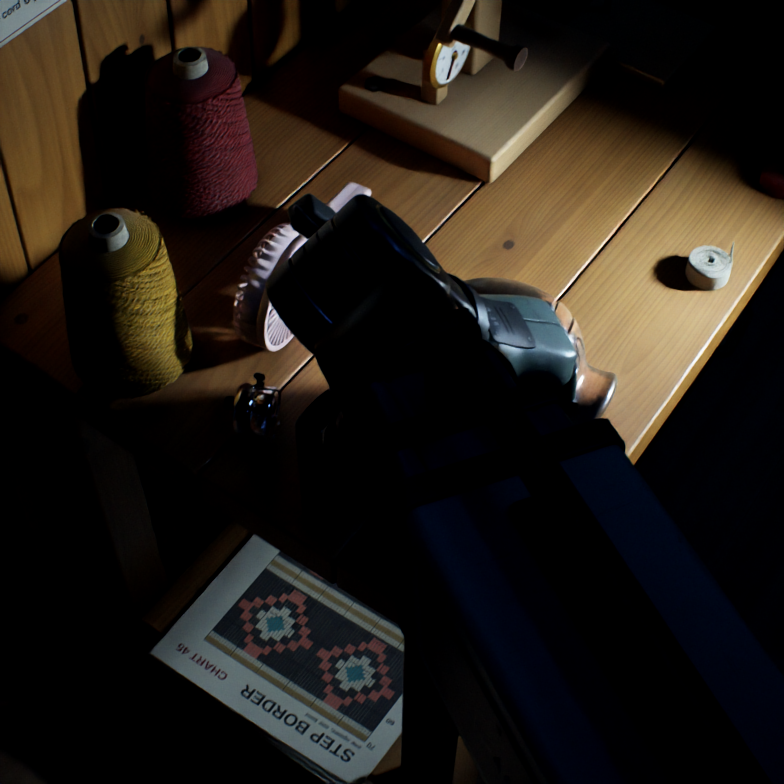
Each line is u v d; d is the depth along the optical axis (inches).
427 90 53.03
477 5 51.87
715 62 58.41
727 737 15.20
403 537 20.17
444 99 53.64
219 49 52.59
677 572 18.72
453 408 21.85
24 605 70.22
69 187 48.34
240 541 64.88
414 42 56.04
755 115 56.13
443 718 47.52
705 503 76.85
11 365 46.95
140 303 41.60
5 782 63.14
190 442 43.85
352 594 41.92
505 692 17.30
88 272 40.56
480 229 50.84
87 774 63.92
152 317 42.27
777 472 78.45
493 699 17.76
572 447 20.64
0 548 61.75
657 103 56.27
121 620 63.67
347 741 57.68
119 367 43.07
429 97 53.23
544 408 21.90
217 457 43.54
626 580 17.20
